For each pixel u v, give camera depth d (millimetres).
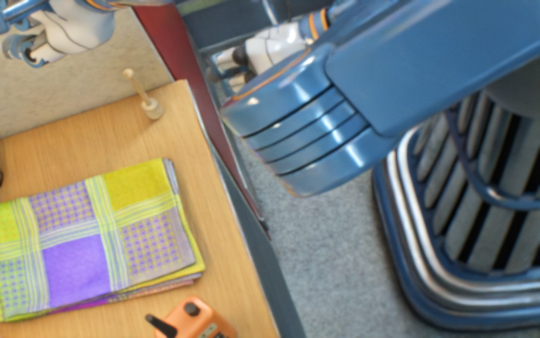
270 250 1554
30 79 936
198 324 730
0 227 957
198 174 930
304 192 540
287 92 511
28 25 606
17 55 663
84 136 1004
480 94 1020
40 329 899
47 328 897
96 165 978
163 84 1004
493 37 479
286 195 1817
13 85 941
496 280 1373
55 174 991
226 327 782
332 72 509
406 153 1530
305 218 1777
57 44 596
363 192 1765
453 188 1273
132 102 1006
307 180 531
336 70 508
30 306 894
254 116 524
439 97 497
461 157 1170
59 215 946
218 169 929
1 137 1043
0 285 923
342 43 522
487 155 1074
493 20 476
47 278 913
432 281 1456
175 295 869
